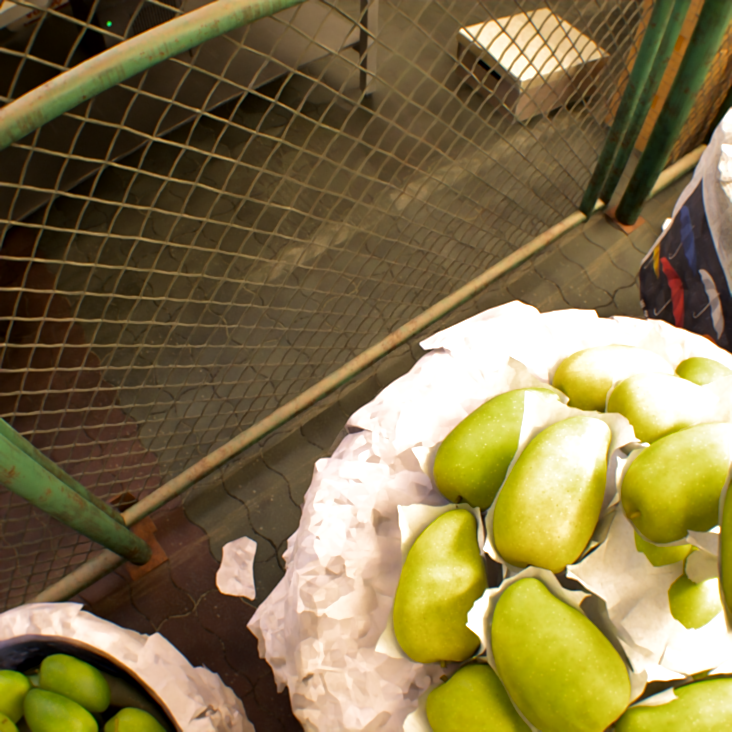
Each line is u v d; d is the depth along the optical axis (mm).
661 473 479
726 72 1643
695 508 458
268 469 1470
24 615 876
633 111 1375
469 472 620
